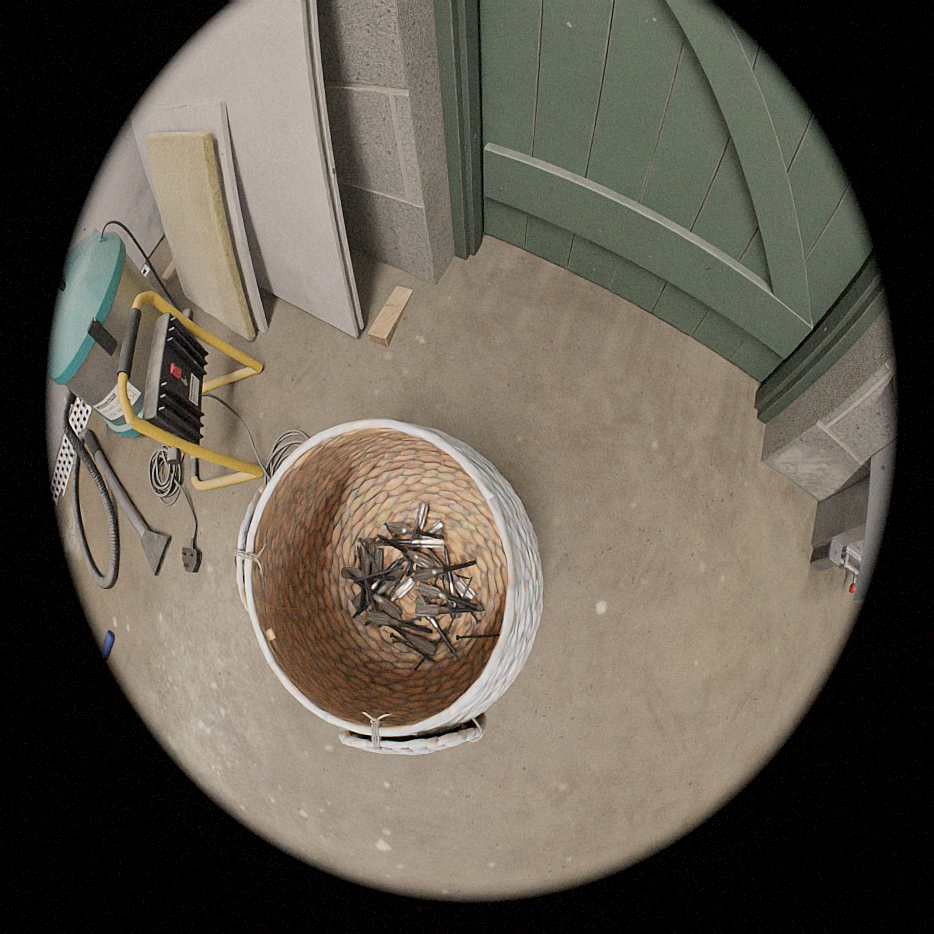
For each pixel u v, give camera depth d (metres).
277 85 0.446
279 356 0.884
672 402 0.815
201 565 0.722
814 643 0.593
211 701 0.615
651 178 0.611
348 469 0.652
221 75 0.455
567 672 0.649
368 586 0.657
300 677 0.414
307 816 0.533
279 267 0.815
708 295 0.710
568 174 0.695
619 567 0.710
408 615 0.689
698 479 0.757
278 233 0.724
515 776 0.580
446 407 0.828
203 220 0.657
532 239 0.904
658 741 0.581
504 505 0.442
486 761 0.594
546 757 0.592
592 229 0.759
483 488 0.408
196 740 0.572
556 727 0.613
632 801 0.535
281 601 0.523
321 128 0.509
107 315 0.560
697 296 0.731
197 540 0.741
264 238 0.761
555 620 0.684
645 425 0.800
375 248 0.918
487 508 0.690
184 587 0.703
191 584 0.707
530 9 0.453
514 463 0.785
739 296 0.659
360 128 0.612
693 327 0.831
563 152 0.670
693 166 0.540
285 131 0.513
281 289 0.882
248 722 0.607
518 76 0.576
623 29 0.411
